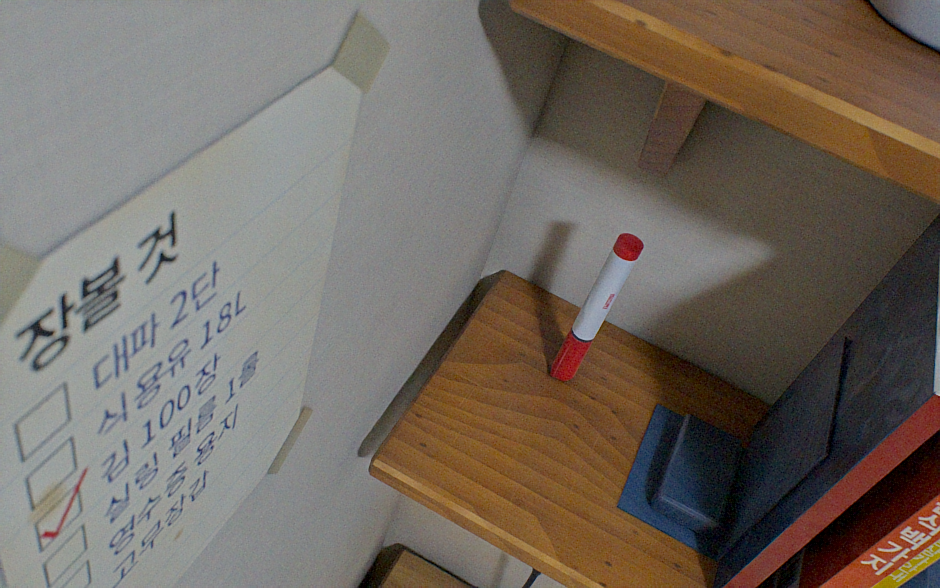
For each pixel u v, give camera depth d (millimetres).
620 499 541
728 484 547
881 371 425
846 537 446
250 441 328
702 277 597
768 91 277
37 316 162
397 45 270
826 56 292
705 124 527
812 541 488
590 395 598
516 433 560
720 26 289
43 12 128
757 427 604
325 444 460
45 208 151
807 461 455
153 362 218
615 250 512
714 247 578
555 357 616
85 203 161
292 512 467
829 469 425
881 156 273
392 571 968
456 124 385
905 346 412
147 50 156
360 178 299
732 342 620
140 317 200
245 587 451
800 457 470
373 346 451
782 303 581
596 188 591
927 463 401
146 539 275
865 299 512
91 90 147
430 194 404
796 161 516
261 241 243
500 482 531
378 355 474
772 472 506
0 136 133
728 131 523
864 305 508
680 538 531
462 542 954
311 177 254
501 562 944
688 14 290
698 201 562
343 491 587
